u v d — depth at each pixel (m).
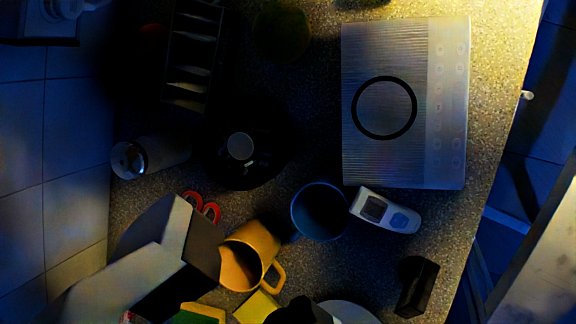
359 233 0.599
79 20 0.489
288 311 0.104
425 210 0.564
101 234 0.718
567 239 0.534
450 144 0.449
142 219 0.083
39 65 0.501
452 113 0.441
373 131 0.469
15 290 0.537
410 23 0.436
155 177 0.680
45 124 0.538
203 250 0.076
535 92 1.287
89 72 0.595
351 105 0.470
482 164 0.530
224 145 0.631
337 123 0.572
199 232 0.079
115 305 0.052
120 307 0.052
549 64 1.255
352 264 0.613
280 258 0.646
